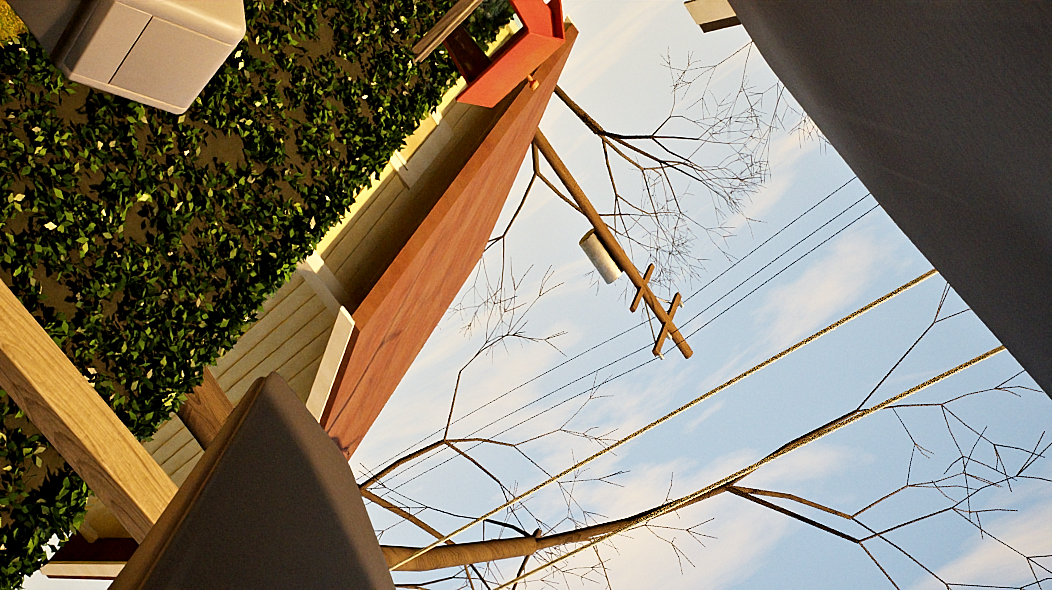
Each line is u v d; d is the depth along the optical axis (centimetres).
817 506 864.8
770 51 9.6
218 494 8.8
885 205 9.1
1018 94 5.2
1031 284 6.8
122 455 212.1
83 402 210.3
